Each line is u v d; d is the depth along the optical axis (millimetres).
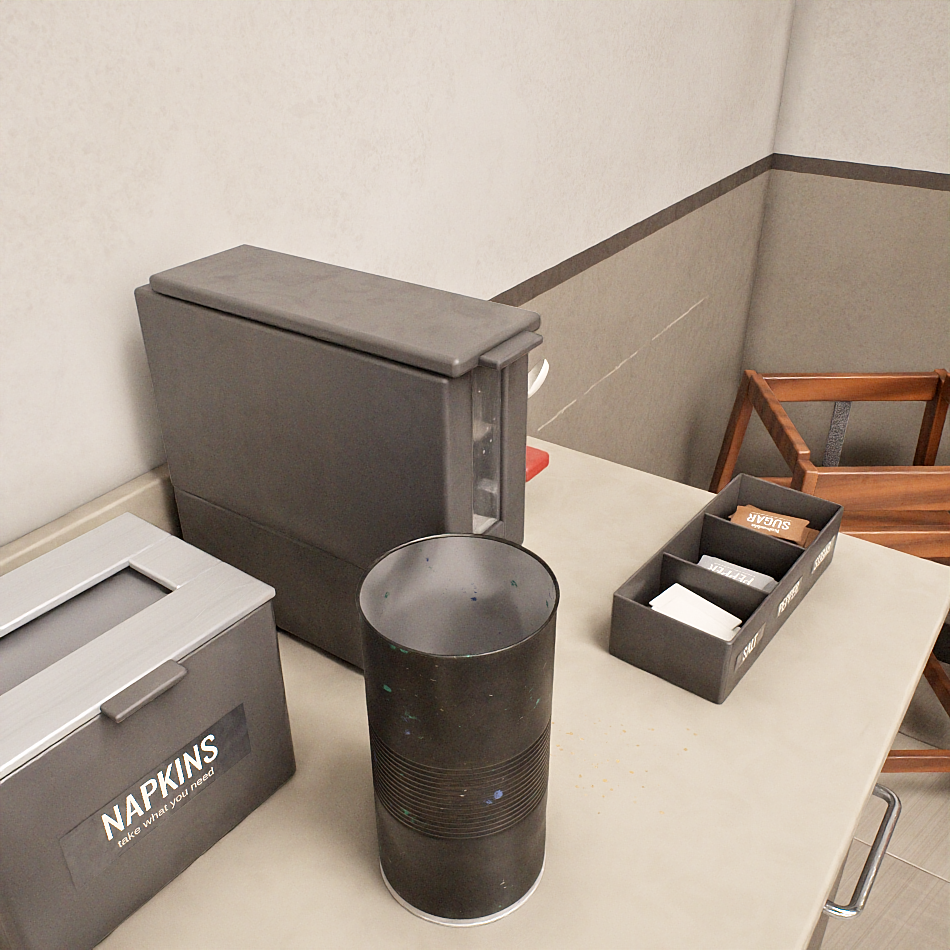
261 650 555
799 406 2009
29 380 668
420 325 567
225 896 551
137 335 732
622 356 1509
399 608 525
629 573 819
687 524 779
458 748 461
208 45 709
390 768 491
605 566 828
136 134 681
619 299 1437
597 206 1292
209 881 560
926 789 1769
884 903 1567
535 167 1134
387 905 546
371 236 925
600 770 631
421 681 443
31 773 447
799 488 1408
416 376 544
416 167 951
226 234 775
